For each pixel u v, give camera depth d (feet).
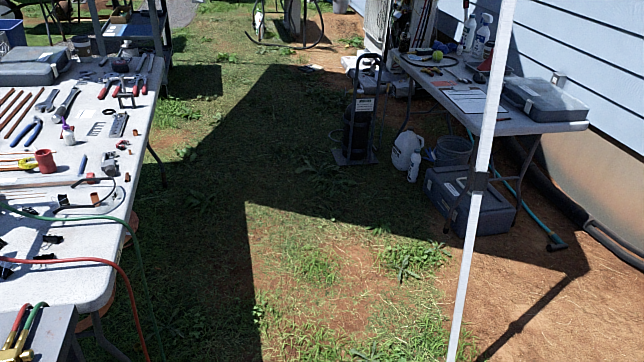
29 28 17.533
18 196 4.433
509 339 6.202
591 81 8.506
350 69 14.782
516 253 7.752
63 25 18.147
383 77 13.753
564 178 9.468
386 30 13.638
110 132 5.557
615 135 8.072
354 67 14.876
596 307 6.805
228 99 12.658
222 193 8.786
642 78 7.516
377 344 6.031
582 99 8.763
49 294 3.418
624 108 7.888
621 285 7.231
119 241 3.986
